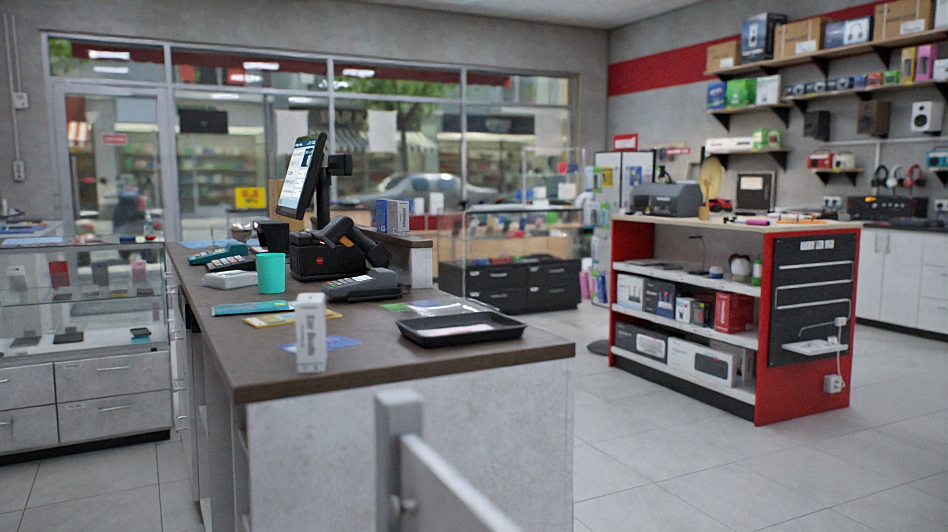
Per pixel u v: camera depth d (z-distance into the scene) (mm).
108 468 2952
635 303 4241
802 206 6727
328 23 7587
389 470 836
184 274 2102
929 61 5398
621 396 3887
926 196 5684
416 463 782
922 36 5421
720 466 2963
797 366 3502
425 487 761
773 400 3449
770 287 3349
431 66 8256
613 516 2530
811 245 3430
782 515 2542
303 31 7477
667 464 2979
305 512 1060
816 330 3518
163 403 3195
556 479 1270
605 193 4729
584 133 9266
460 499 676
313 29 7522
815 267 3462
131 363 3116
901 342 5148
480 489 1198
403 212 1954
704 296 4004
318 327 1057
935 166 5433
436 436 1148
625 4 7908
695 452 3108
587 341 5162
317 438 1055
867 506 2616
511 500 1230
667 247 4405
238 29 7182
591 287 4772
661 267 4078
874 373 4348
